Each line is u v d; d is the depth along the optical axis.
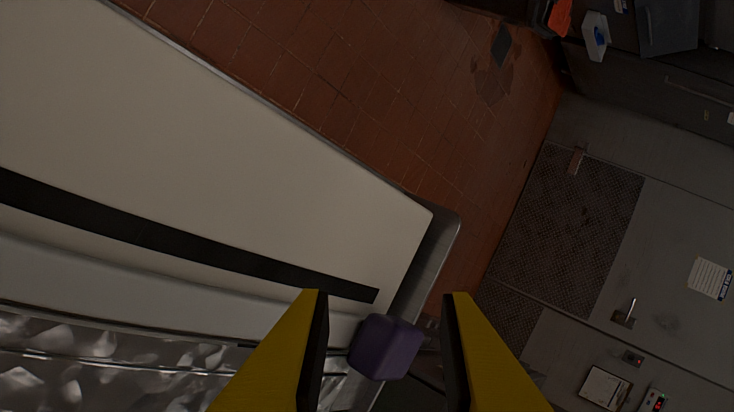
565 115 3.558
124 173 0.121
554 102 3.531
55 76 0.098
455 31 2.223
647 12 2.056
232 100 0.141
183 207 0.140
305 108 1.695
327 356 0.213
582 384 2.989
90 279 0.116
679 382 2.656
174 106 0.127
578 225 3.272
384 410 1.312
